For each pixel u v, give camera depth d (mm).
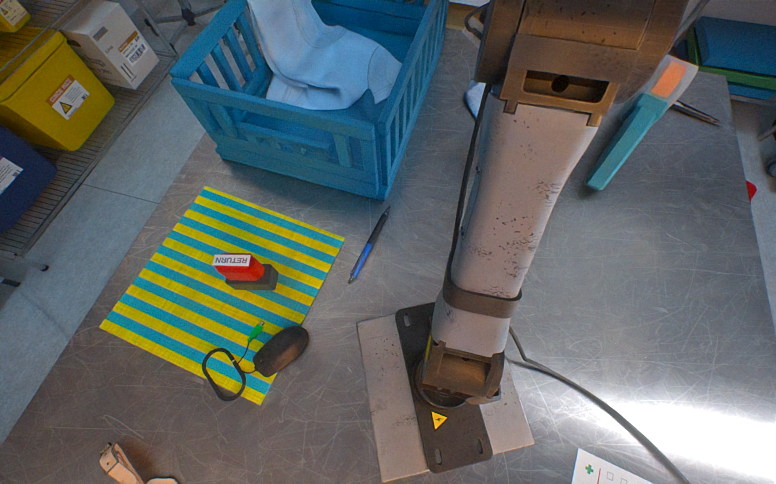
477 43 474
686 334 448
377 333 436
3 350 1350
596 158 569
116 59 1625
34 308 1421
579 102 174
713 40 1541
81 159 1743
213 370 427
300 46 634
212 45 475
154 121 1850
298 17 603
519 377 427
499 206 214
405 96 457
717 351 439
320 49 660
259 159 530
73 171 1712
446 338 270
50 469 387
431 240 506
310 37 648
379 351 426
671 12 151
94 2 1578
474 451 373
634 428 397
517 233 220
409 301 467
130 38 1664
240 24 519
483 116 223
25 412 411
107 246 1539
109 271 1489
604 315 459
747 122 1843
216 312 458
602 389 421
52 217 1602
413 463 377
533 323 455
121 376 428
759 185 1672
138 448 395
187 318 455
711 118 601
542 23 160
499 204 213
